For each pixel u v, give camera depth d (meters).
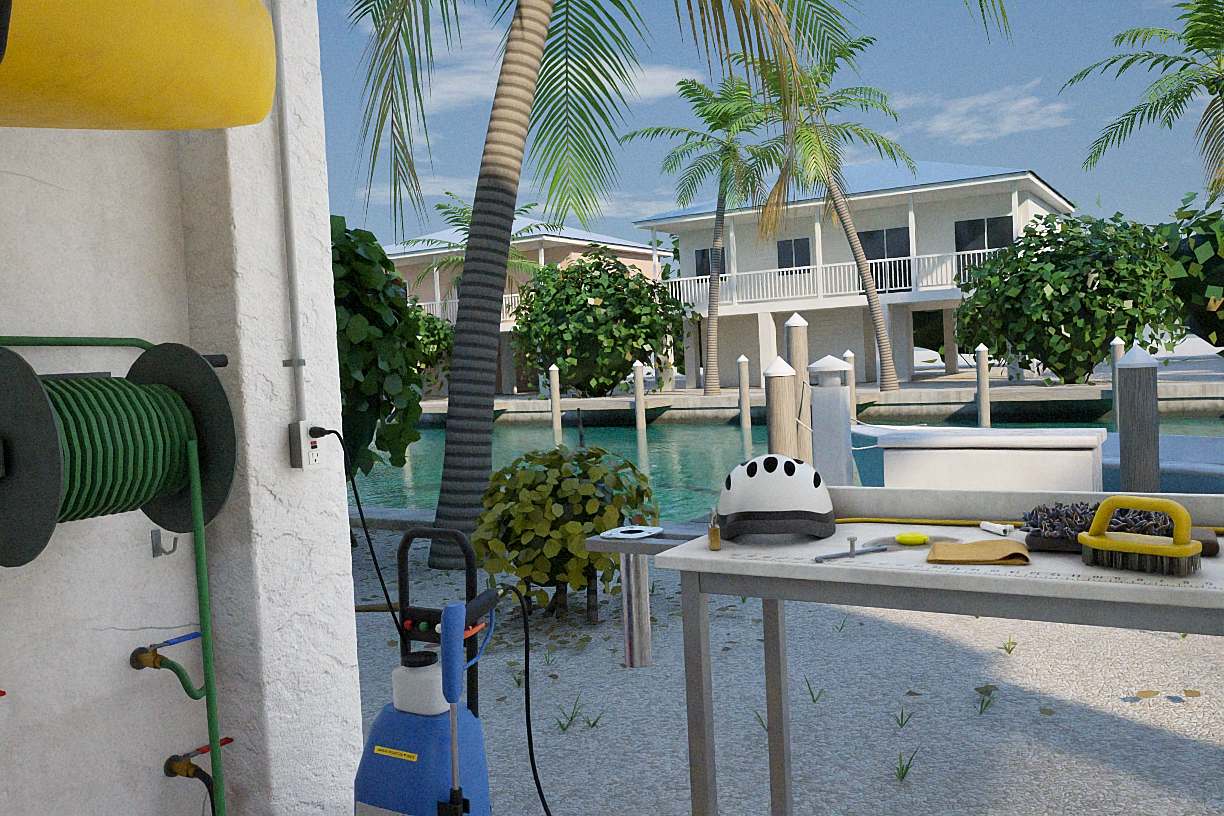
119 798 2.134
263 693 2.259
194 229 2.274
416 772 2.095
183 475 1.927
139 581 2.186
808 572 1.469
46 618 2.011
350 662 2.480
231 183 2.210
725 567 1.538
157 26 1.530
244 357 2.229
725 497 1.702
